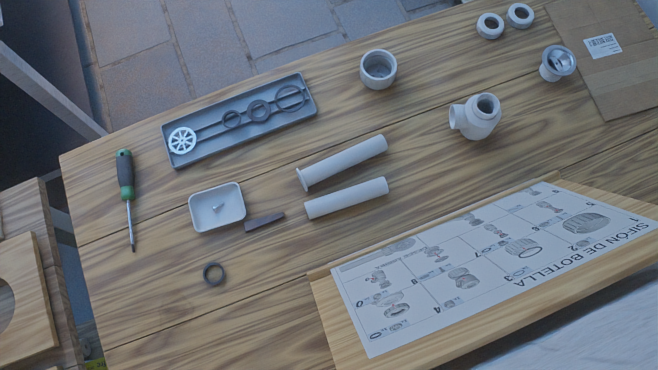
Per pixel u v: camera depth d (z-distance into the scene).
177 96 1.910
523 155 0.856
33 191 0.939
